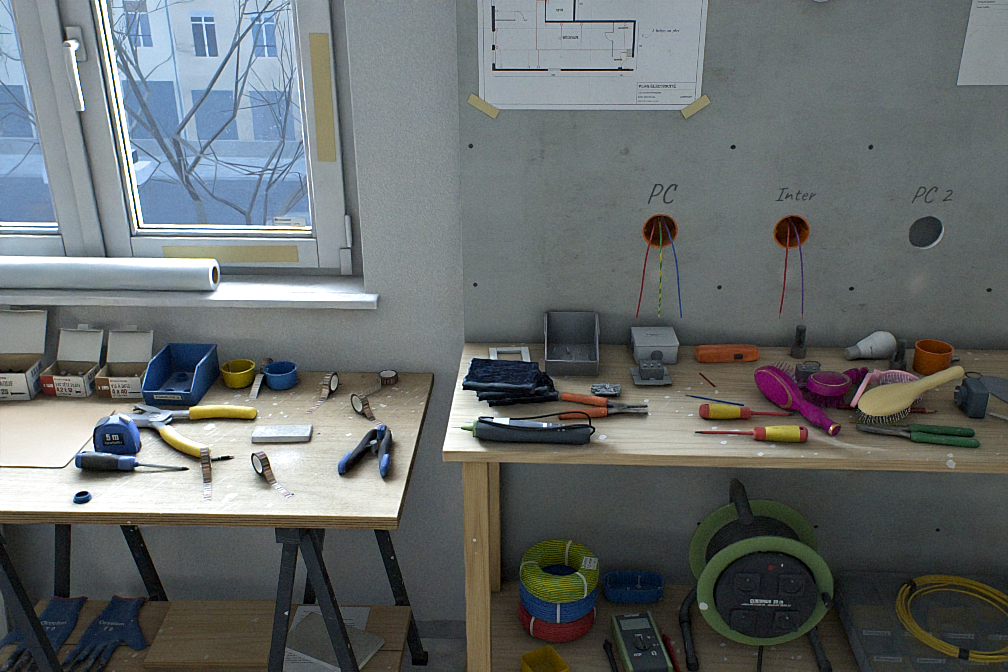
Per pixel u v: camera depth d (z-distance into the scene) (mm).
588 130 1943
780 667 2099
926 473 2224
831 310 2075
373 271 2153
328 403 2100
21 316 2194
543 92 1916
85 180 2167
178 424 2022
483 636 1928
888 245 2013
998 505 2249
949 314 2068
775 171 1961
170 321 2223
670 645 2138
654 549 2339
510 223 2027
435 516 2407
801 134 1929
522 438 1736
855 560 2327
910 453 1714
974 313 2064
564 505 2300
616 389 1910
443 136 2026
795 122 1920
